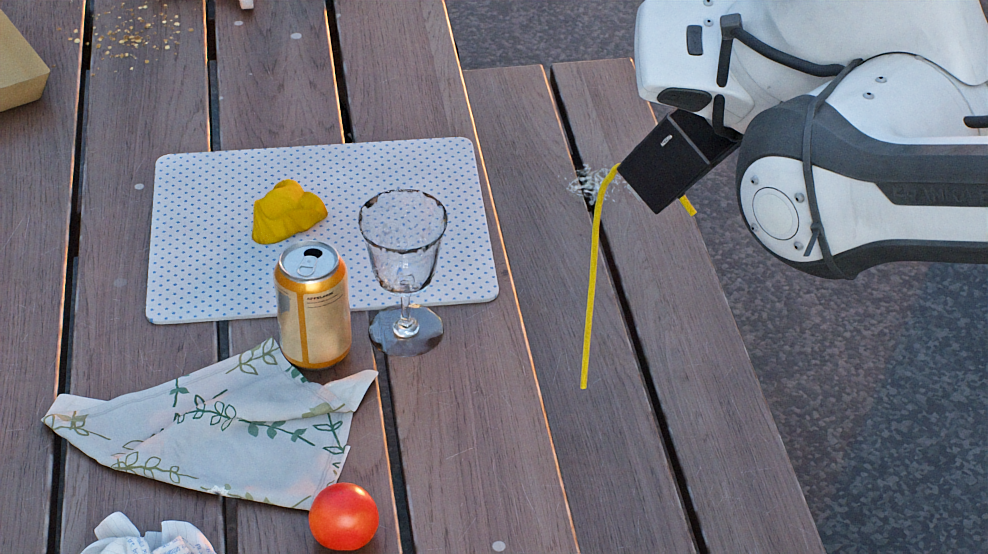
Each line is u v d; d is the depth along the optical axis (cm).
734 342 193.2
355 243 161.0
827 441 239.6
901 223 80.2
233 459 139.2
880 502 230.7
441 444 141.0
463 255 159.7
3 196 167.0
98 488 136.9
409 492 136.9
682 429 182.3
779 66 92.9
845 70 87.9
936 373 250.7
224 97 180.8
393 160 171.4
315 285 140.6
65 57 186.7
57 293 155.7
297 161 171.2
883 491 232.3
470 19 327.4
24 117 177.6
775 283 266.5
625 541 170.0
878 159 79.8
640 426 182.6
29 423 142.6
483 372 147.8
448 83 183.2
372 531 130.6
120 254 160.1
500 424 142.9
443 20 193.2
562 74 236.2
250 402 142.0
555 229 209.1
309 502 134.7
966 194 76.7
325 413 143.0
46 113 178.2
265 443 140.4
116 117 177.7
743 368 189.9
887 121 83.4
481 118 227.7
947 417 243.5
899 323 259.3
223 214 164.3
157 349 149.8
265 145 174.0
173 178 168.8
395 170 170.1
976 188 76.2
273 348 149.1
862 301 263.3
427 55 187.5
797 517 172.6
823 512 229.2
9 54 185.8
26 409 143.9
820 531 226.6
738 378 188.6
